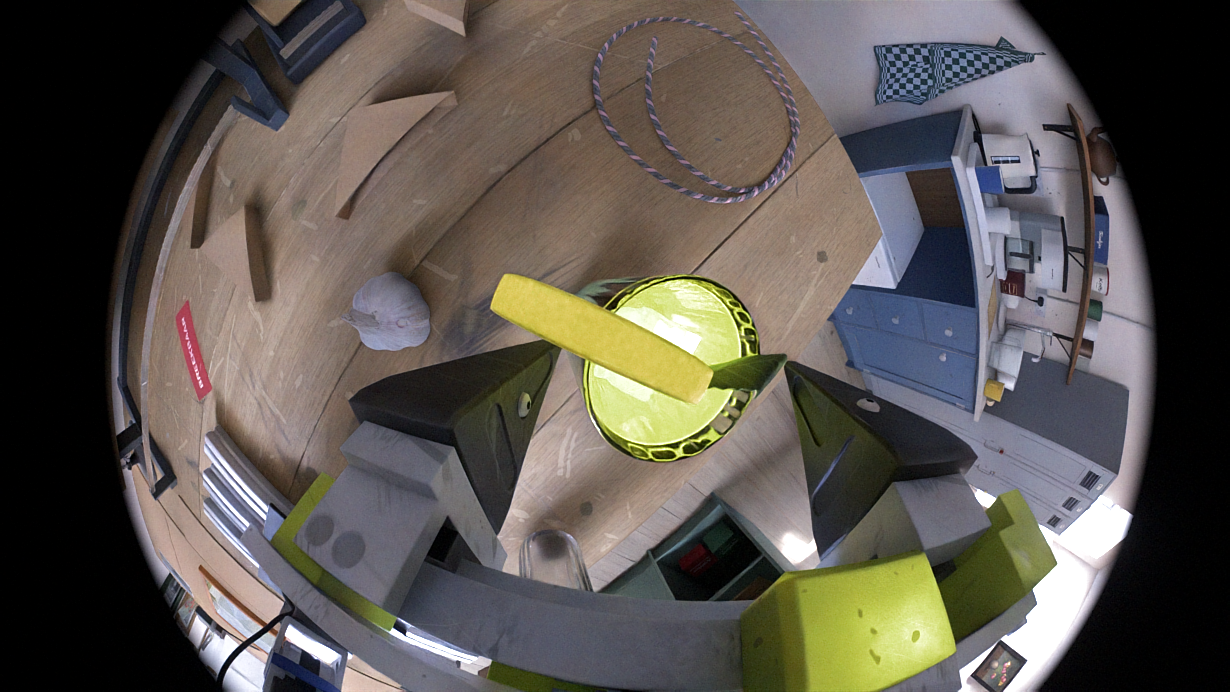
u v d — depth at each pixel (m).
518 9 0.152
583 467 0.275
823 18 0.586
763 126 0.247
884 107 0.745
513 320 0.064
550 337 0.060
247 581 0.147
